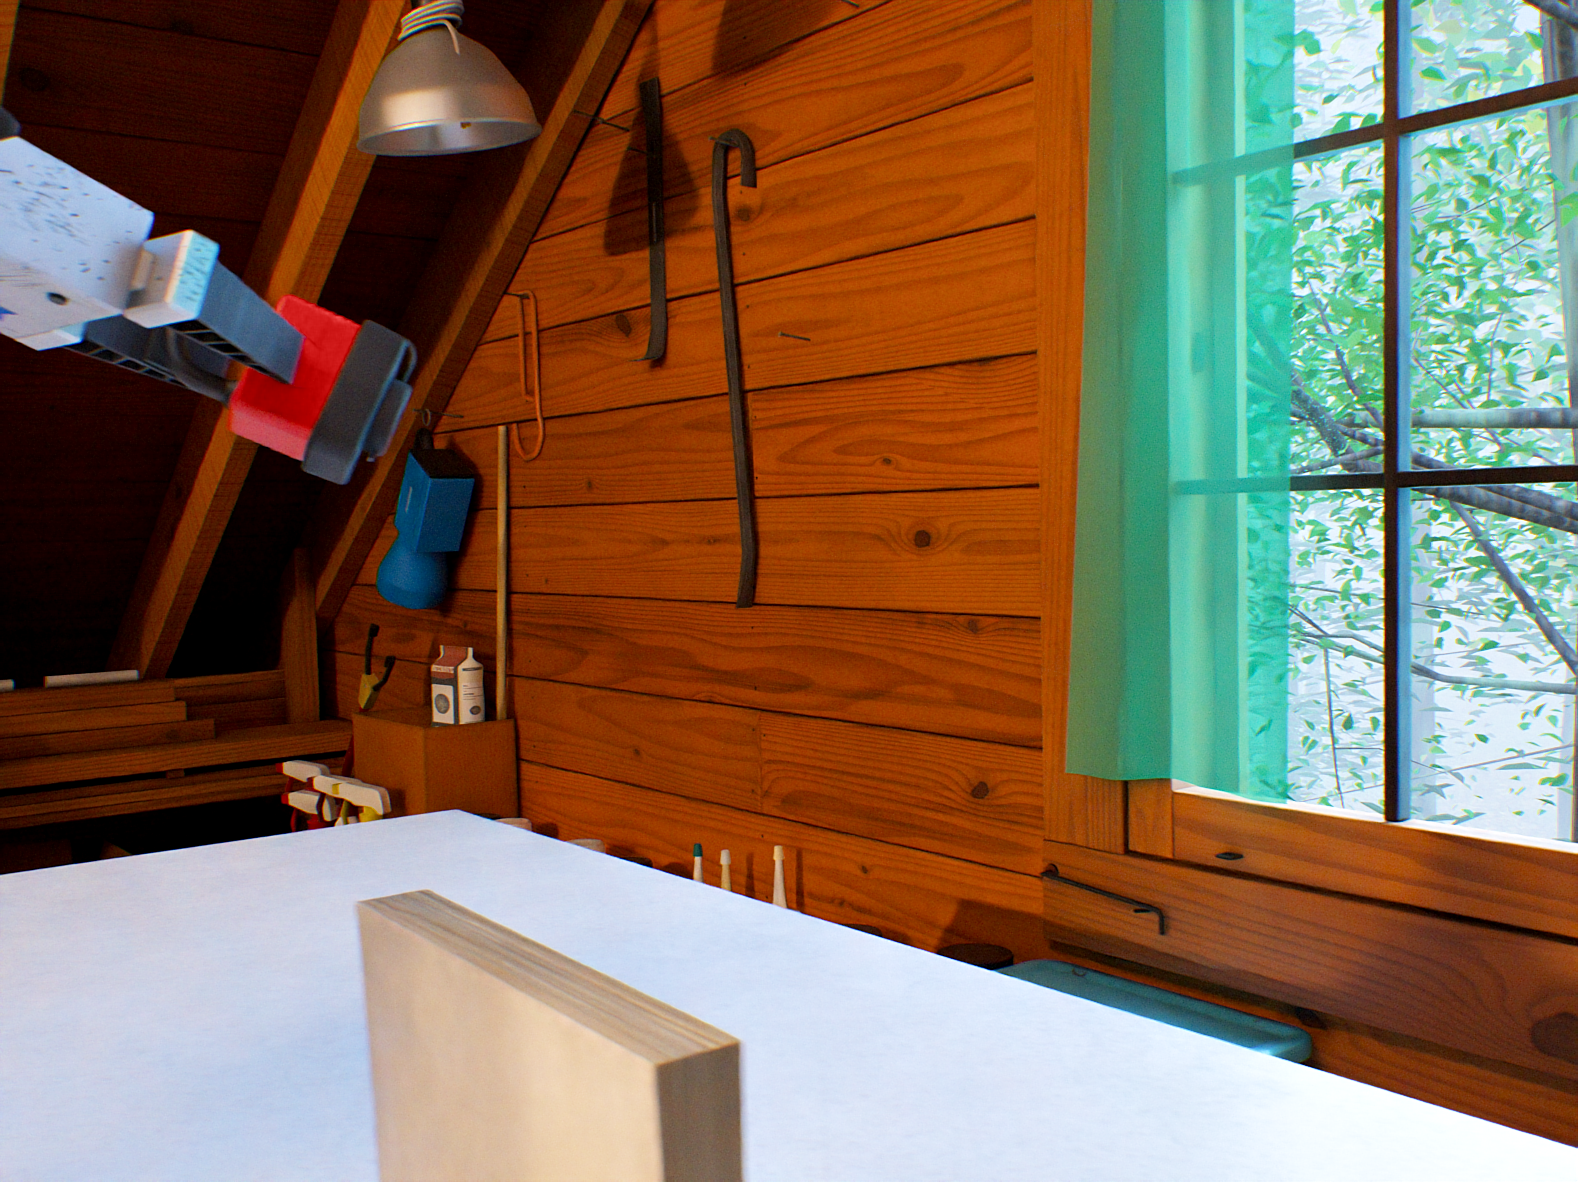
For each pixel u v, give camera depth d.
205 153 2.219
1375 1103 0.555
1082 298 1.504
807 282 1.868
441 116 1.711
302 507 3.039
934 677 1.730
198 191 2.273
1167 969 1.469
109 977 0.750
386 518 2.887
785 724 1.954
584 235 2.273
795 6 1.855
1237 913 1.401
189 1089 0.597
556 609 2.404
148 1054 0.638
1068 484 1.532
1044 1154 0.517
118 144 2.150
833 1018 0.663
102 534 2.874
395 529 2.870
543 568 2.430
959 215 1.656
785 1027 0.653
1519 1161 0.503
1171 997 1.459
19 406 2.509
